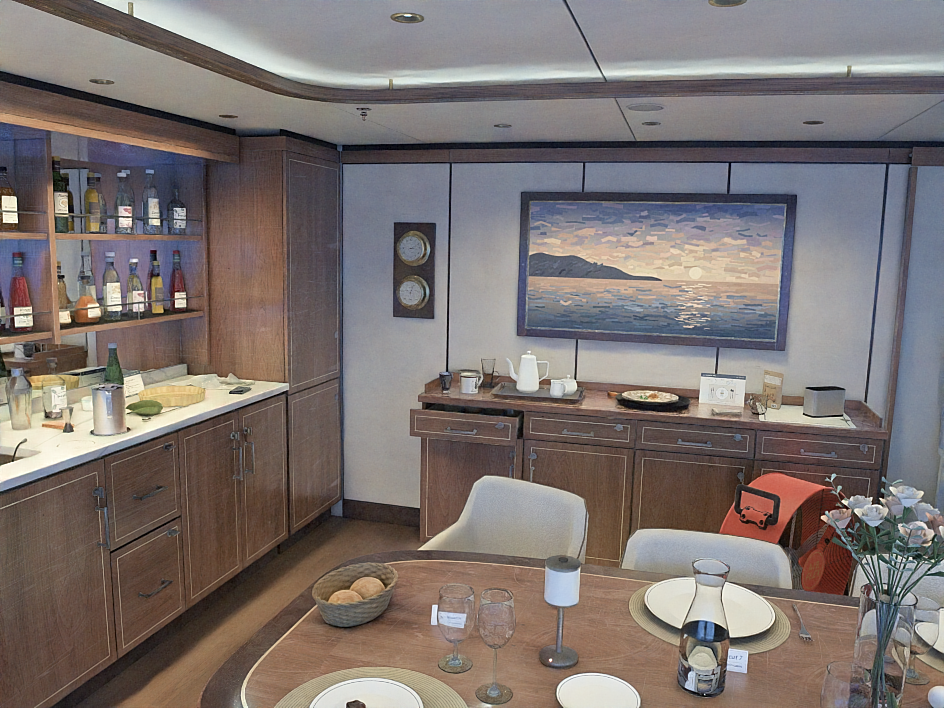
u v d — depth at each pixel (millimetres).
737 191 3634
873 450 3199
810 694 1483
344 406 4370
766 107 2742
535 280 3946
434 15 1737
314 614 1775
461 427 3529
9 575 2206
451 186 4021
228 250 3751
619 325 3859
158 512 2860
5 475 2190
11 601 2216
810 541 3008
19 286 2765
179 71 2362
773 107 2736
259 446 3538
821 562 2872
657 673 1556
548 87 2295
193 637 3066
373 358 4278
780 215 3578
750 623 1747
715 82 2164
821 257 3571
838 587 3049
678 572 2163
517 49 2029
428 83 2497
